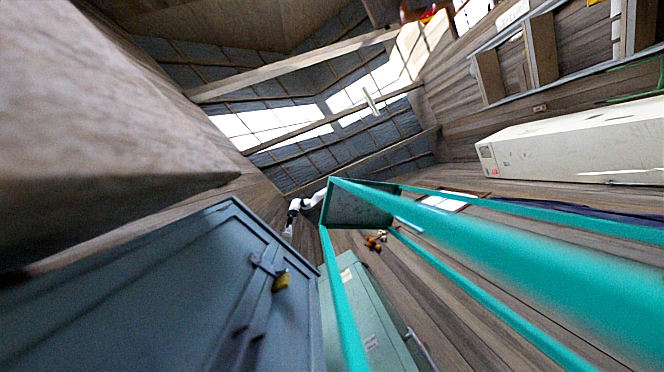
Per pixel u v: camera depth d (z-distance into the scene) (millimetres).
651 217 782
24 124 95
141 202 185
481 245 65
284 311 329
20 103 100
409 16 440
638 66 1041
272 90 2507
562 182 1330
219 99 1979
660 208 858
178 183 180
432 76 2154
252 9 1829
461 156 2642
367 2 478
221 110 2026
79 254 346
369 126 3103
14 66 112
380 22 497
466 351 662
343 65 2716
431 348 715
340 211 562
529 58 1190
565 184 1296
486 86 1565
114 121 152
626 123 905
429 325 797
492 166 1735
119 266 168
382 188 587
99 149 122
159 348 157
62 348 118
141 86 238
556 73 1293
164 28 1651
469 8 3693
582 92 1282
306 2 2013
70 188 96
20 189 79
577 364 180
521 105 1626
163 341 162
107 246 392
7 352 100
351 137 3329
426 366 553
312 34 2553
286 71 1909
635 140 918
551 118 1477
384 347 526
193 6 1579
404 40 2138
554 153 1243
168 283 199
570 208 1014
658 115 836
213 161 265
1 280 260
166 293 190
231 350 199
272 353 247
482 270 938
